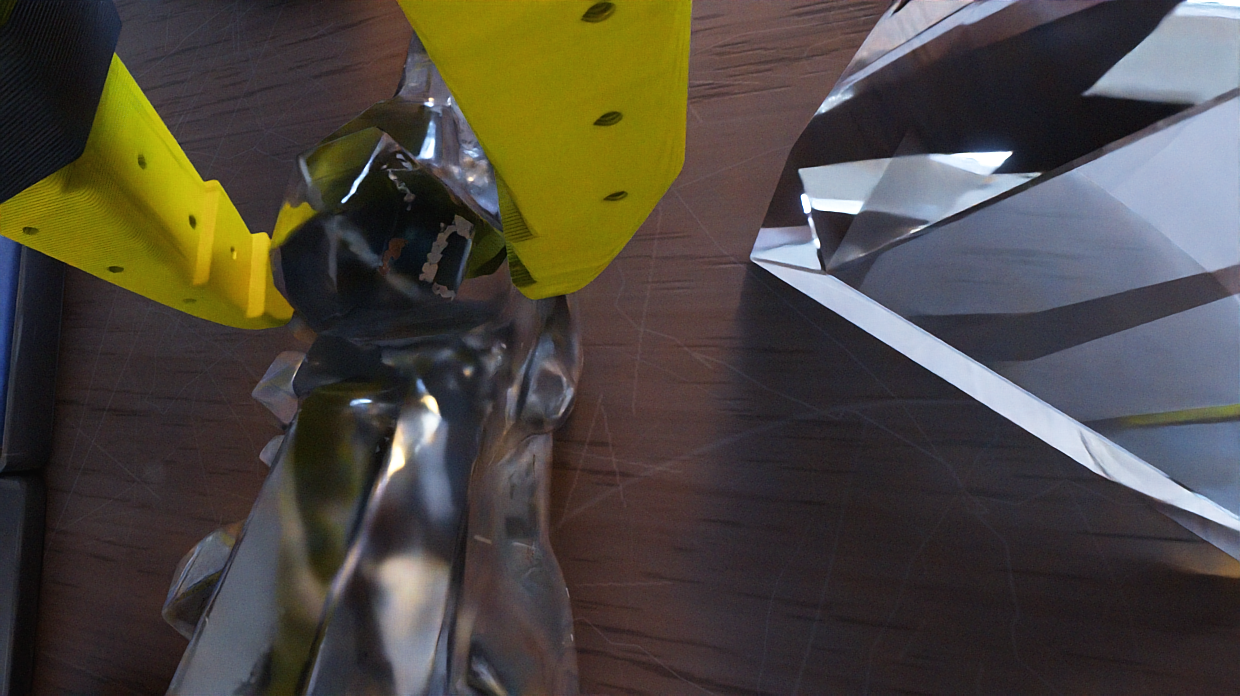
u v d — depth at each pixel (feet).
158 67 0.563
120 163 0.207
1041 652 0.275
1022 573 0.282
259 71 0.515
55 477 0.522
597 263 0.205
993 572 0.285
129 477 0.491
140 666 0.455
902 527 0.301
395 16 0.472
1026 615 0.279
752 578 0.321
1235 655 0.253
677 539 0.337
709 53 0.377
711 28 0.379
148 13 0.582
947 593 0.290
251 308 0.261
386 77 0.465
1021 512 0.285
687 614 0.329
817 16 0.357
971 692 0.281
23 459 0.498
